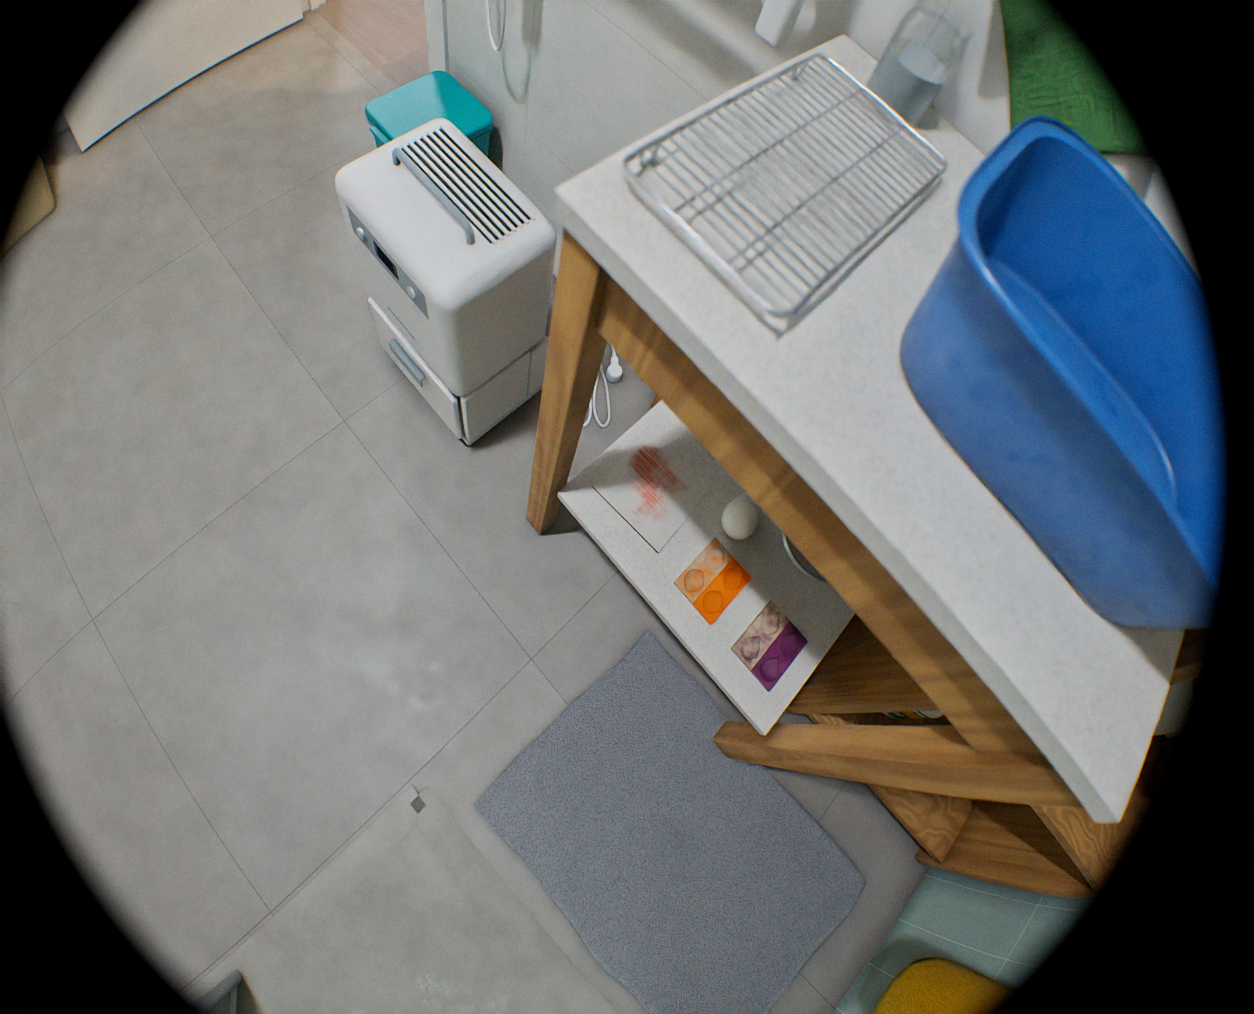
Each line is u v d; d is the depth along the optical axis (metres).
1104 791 0.318
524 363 1.034
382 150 0.795
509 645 1.039
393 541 1.068
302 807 0.888
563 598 1.085
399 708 0.971
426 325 0.828
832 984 0.916
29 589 0.908
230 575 0.994
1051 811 0.629
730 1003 0.877
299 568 1.021
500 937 0.867
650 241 0.405
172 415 1.075
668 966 0.886
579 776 0.975
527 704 1.009
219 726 0.906
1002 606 0.351
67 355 1.074
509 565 1.089
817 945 0.929
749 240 0.422
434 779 0.941
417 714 0.972
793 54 0.623
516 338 0.937
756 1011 0.876
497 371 0.976
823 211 0.449
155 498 1.014
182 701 0.907
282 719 0.930
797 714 1.082
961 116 0.527
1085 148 0.372
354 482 1.094
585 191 0.411
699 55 0.716
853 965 0.932
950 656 0.402
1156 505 0.268
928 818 0.971
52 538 0.949
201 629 0.953
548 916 0.895
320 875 0.856
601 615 1.086
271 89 1.420
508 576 1.082
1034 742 0.348
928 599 0.356
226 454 1.068
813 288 0.389
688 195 0.428
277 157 1.340
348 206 0.784
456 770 0.952
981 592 0.352
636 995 0.862
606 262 0.413
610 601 1.098
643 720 1.026
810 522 0.444
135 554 0.973
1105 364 0.443
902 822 0.974
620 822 0.961
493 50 1.015
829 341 0.401
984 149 0.529
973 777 0.441
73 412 1.037
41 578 0.921
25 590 0.906
